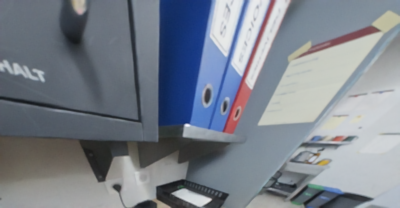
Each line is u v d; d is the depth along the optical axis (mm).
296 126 355
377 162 1470
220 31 150
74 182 366
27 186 299
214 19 137
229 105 254
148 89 121
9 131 81
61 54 78
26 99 79
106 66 94
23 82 74
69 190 369
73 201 398
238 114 303
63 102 90
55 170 317
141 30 94
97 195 444
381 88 1265
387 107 1283
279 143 398
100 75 95
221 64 180
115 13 82
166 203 627
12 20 62
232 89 230
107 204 501
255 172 489
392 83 1218
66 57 79
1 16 60
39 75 77
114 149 167
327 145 1680
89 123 106
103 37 85
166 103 225
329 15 253
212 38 148
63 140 293
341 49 259
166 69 195
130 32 95
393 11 213
